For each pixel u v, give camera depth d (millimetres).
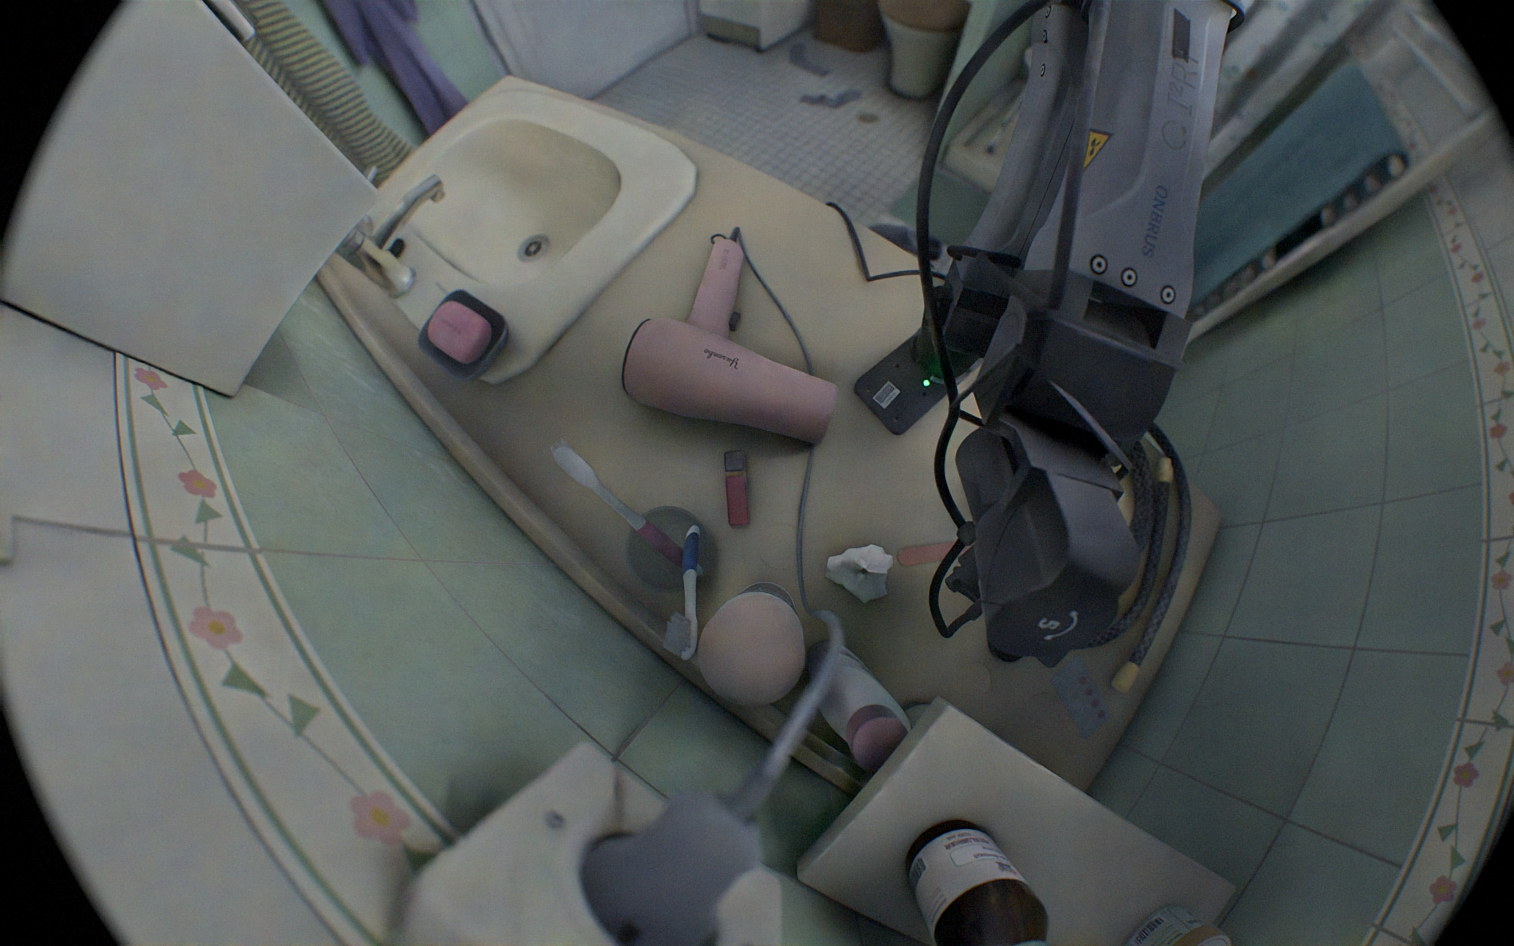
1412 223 199
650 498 423
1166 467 406
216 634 69
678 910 74
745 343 454
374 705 106
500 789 119
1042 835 174
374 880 59
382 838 70
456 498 313
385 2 627
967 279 289
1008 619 163
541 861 70
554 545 365
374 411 305
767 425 391
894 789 182
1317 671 205
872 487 424
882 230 1393
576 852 78
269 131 92
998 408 187
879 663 391
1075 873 167
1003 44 1111
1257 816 182
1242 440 445
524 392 447
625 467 429
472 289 461
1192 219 124
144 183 55
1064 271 136
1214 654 327
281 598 102
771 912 97
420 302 460
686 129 1575
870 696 257
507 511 371
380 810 77
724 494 423
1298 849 135
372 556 169
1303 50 384
